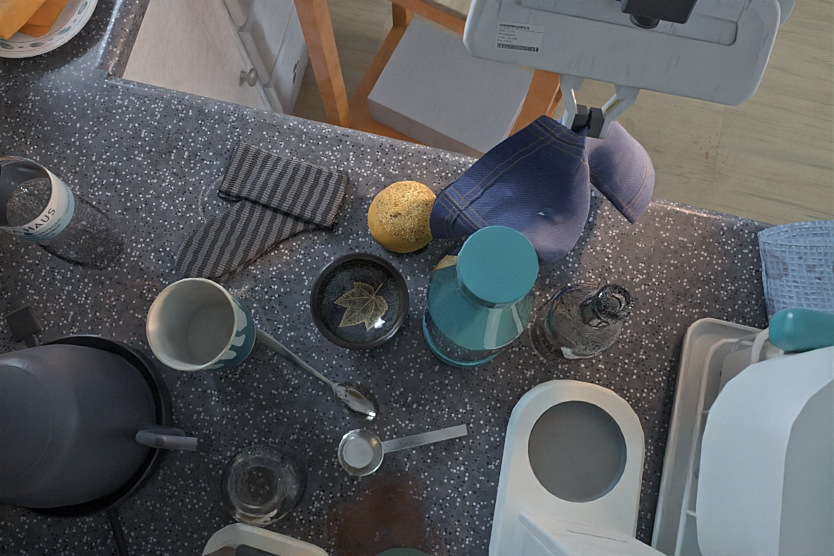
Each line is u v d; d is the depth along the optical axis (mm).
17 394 501
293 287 674
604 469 625
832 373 217
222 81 1111
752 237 690
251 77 1159
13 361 520
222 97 1127
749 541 212
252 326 615
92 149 703
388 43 1587
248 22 1165
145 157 702
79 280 674
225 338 648
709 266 683
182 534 625
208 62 1040
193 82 1004
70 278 674
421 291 675
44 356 536
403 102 1434
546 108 992
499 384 656
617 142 566
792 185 1670
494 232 408
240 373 656
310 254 682
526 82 1446
